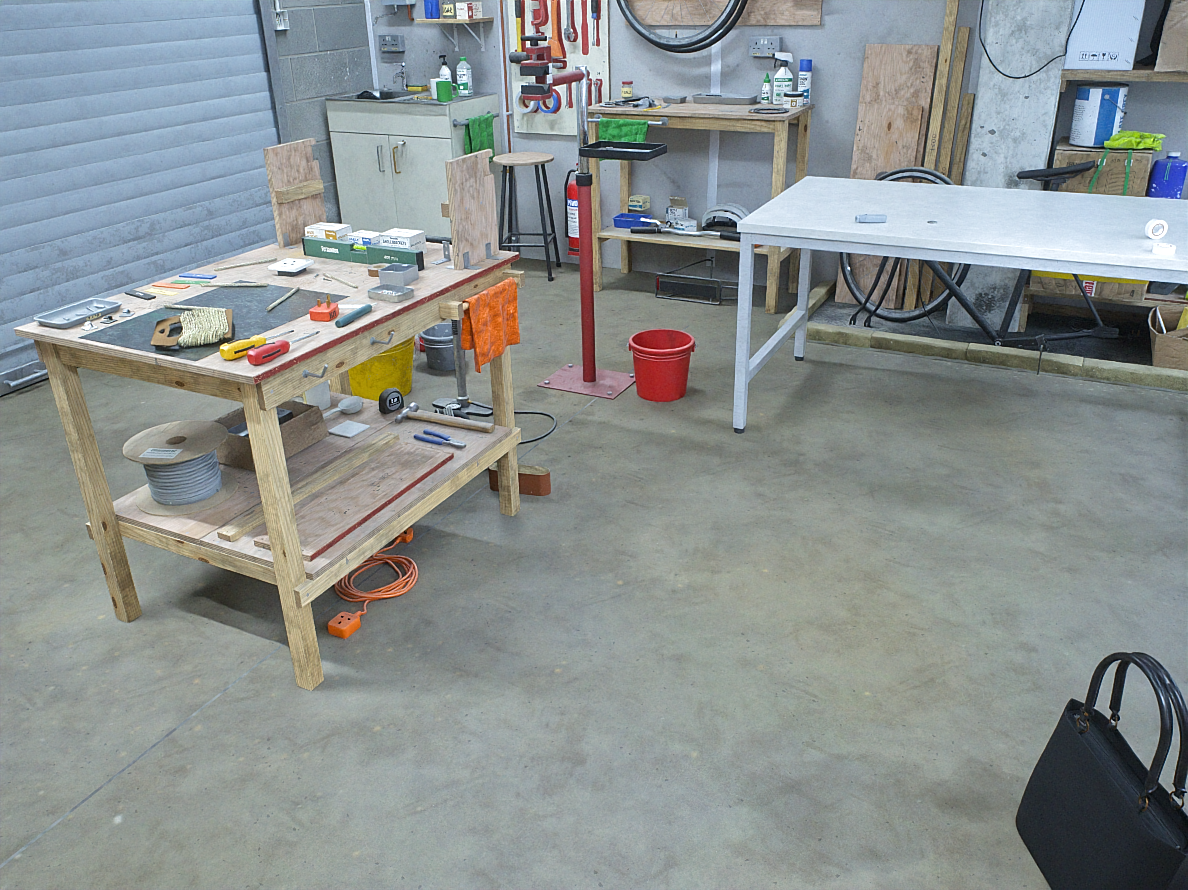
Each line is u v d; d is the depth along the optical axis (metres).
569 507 3.056
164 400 3.913
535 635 2.472
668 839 1.884
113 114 4.243
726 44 4.726
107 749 2.142
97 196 4.232
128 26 4.239
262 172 5.024
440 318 2.459
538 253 5.674
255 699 2.279
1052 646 2.383
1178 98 3.991
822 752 2.082
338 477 2.619
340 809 1.972
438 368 4.130
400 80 5.641
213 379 2.039
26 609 2.629
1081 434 3.435
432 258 2.680
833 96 4.596
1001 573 2.671
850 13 4.423
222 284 2.476
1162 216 3.128
